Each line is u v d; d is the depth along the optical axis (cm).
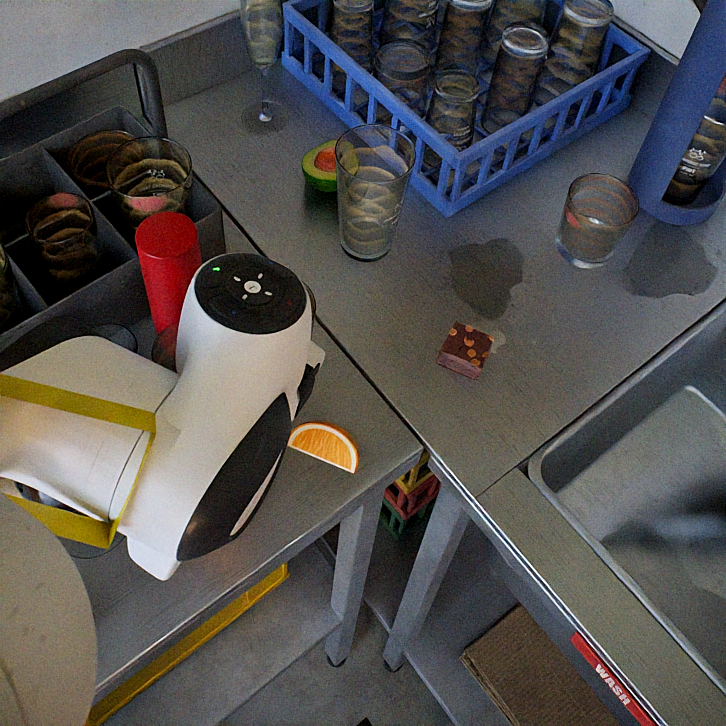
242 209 102.7
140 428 44.7
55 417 46.5
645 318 96.7
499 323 94.8
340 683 151.3
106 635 71.4
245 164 107.5
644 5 112.6
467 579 145.9
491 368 91.0
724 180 107.9
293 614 128.0
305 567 132.5
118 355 50.0
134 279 85.6
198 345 48.1
